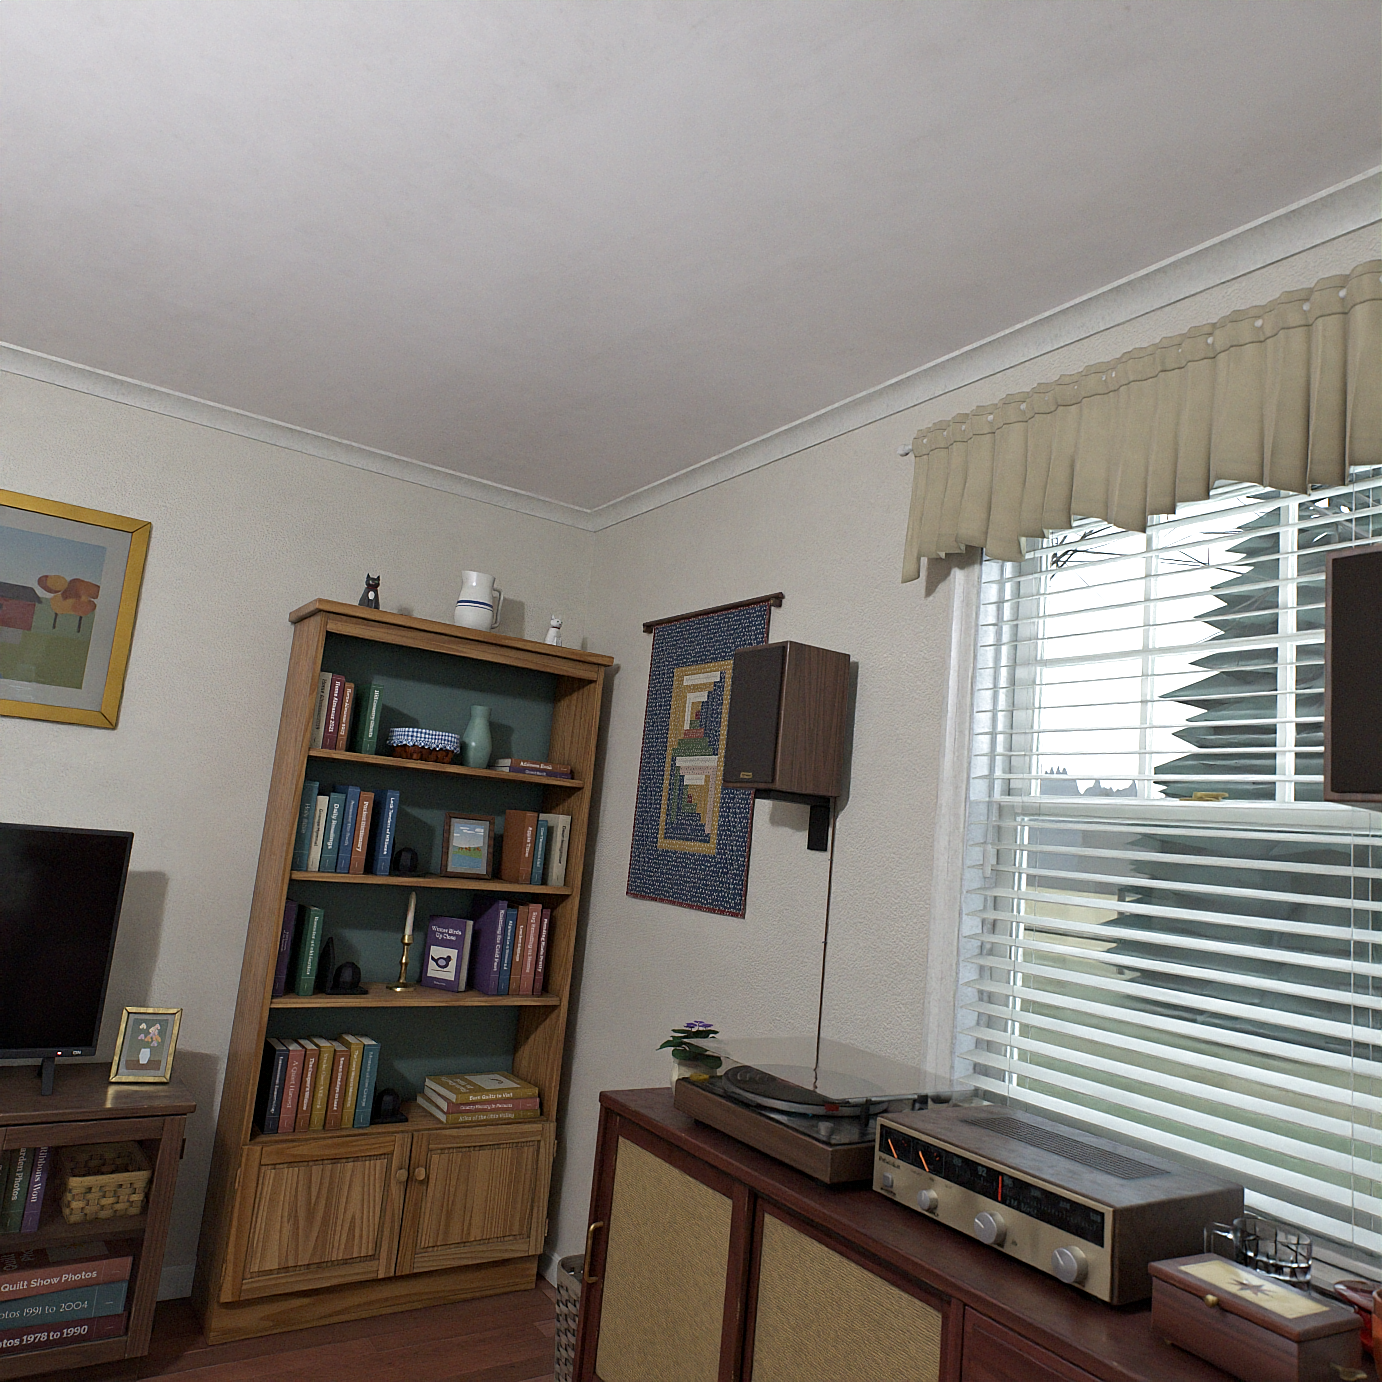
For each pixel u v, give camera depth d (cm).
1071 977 180.4
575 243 192.5
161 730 280.3
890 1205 158.9
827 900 231.3
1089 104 145.9
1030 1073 183.5
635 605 326.7
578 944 322.4
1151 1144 170.8
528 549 344.2
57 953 244.1
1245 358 162.5
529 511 344.2
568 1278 241.3
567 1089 313.9
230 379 271.3
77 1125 225.9
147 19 147.4
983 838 205.1
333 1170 266.4
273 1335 258.3
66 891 245.9
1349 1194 142.2
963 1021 198.5
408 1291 277.6
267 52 151.4
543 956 310.2
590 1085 303.3
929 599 221.1
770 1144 172.1
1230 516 173.1
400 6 140.3
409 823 313.7
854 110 151.3
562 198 179.2
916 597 224.4
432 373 255.3
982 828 205.1
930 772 213.1
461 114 160.4
